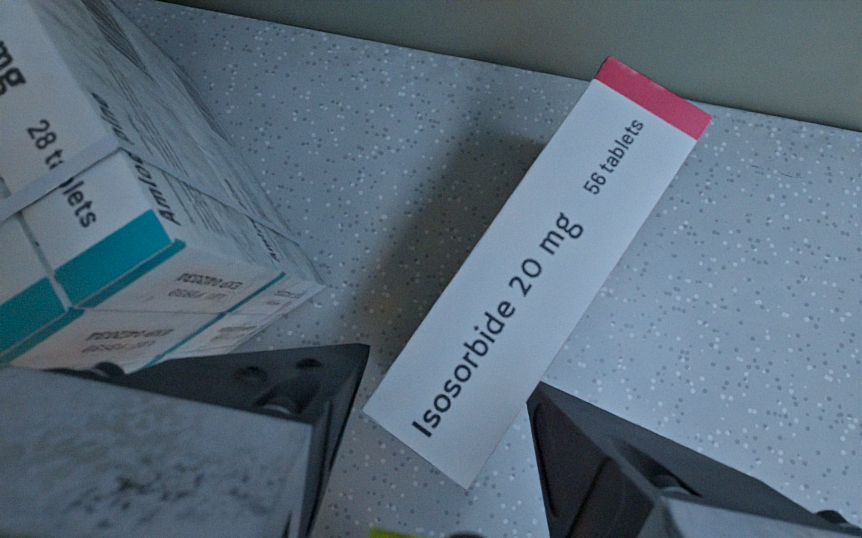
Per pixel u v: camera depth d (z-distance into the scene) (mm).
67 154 68
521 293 98
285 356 89
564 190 101
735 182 156
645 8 129
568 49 154
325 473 79
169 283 76
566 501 81
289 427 53
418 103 164
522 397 94
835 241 152
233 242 91
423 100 164
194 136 117
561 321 96
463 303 98
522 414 147
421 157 161
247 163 163
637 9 130
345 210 159
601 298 152
